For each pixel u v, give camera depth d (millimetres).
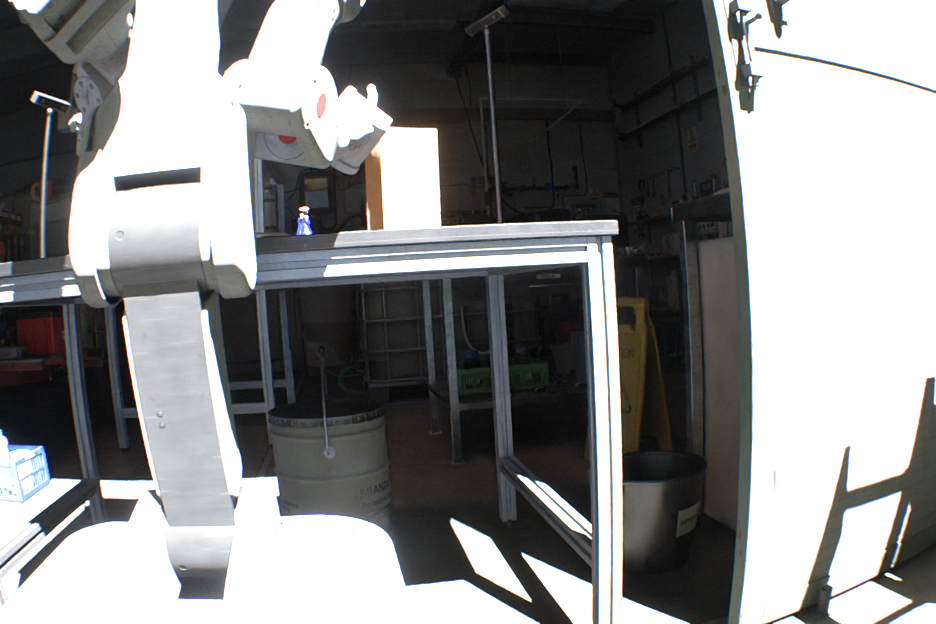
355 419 1741
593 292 1145
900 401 1195
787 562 1143
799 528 1146
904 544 1212
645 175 6705
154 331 751
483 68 7059
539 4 5725
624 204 7283
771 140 1119
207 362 779
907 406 1200
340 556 826
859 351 1165
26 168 6085
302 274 1057
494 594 1495
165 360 762
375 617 647
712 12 1104
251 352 6646
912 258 1197
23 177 6080
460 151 7024
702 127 5497
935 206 1216
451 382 2747
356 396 4800
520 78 7138
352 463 1733
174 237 716
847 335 1158
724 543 1644
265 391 3184
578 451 2836
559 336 6902
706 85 5331
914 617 971
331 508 1713
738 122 1098
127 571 652
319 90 763
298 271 1056
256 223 3156
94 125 725
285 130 770
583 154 7280
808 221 1135
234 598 631
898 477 1202
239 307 6618
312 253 1060
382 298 4364
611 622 1171
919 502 1224
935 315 1216
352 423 1731
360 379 5771
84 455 1731
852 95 1163
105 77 834
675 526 1500
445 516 2100
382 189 1683
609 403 1161
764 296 1110
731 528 1651
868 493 1183
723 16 1094
